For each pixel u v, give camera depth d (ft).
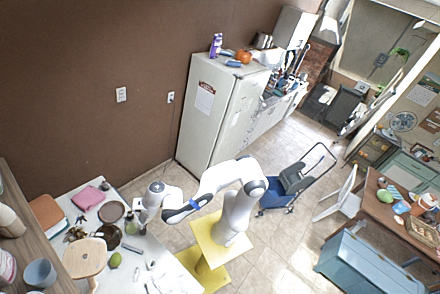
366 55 20.401
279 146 12.047
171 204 2.953
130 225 3.790
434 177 9.028
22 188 4.440
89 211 3.870
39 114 3.889
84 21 3.584
